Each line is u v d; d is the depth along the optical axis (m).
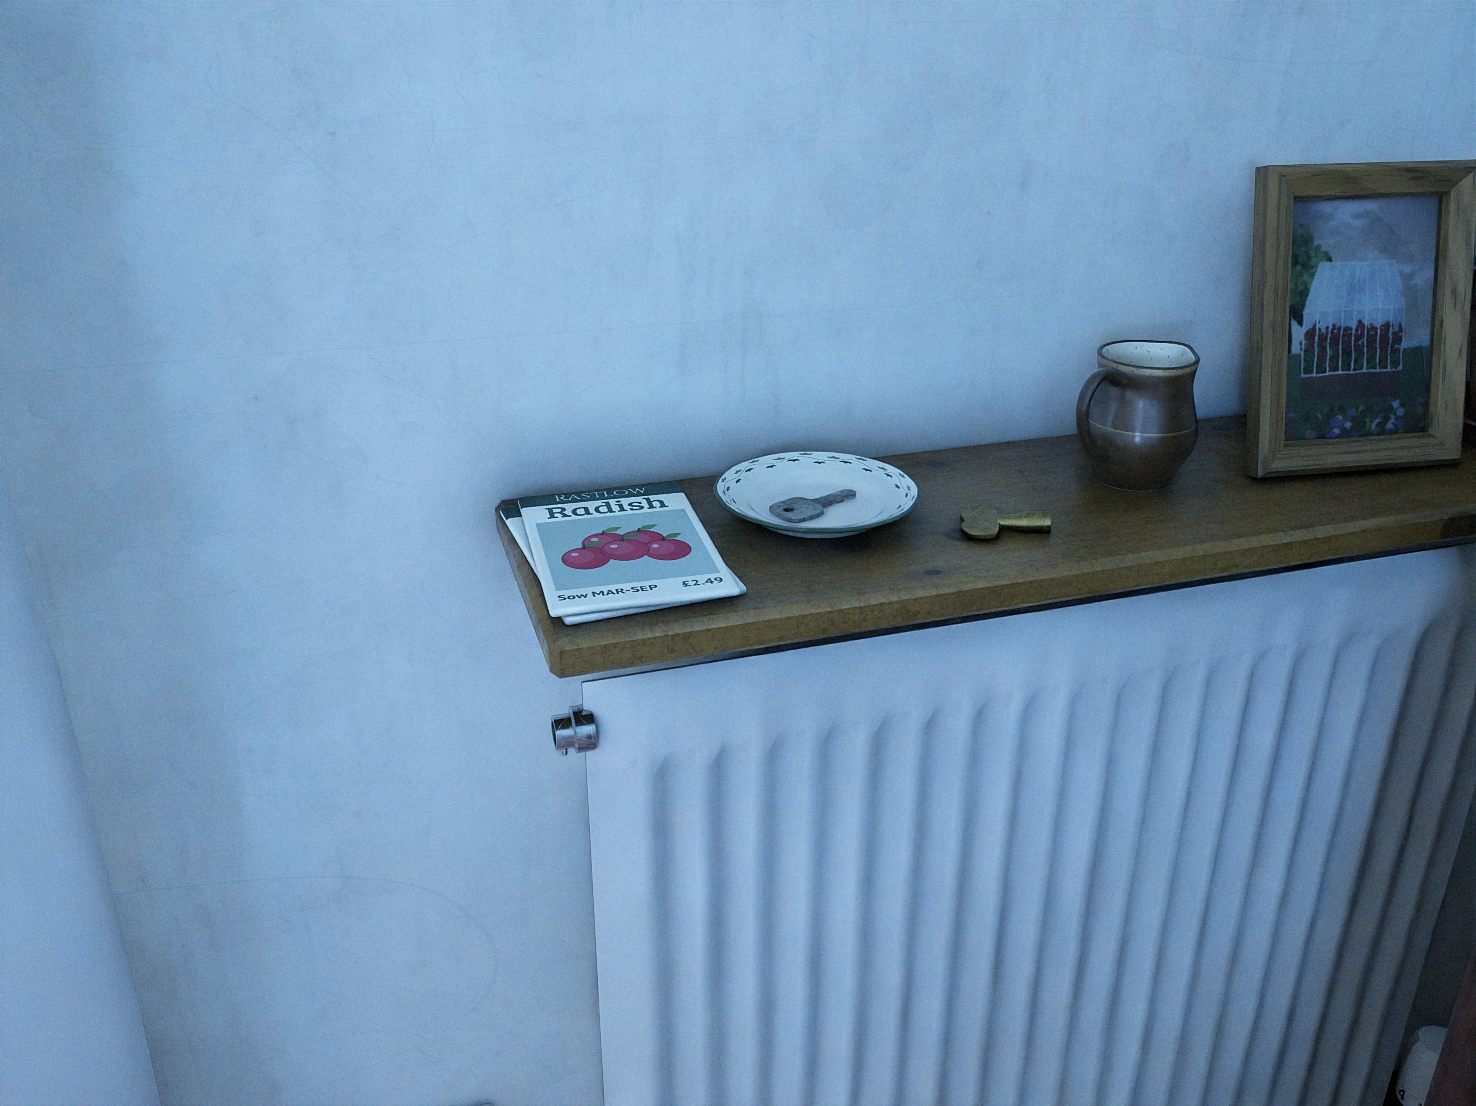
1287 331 0.712
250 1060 0.800
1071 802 0.828
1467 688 0.890
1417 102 0.779
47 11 0.552
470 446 0.685
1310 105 0.757
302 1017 0.799
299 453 0.659
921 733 0.757
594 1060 0.887
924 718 0.753
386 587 0.703
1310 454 0.727
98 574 0.653
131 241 0.597
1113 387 0.694
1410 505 0.698
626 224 0.663
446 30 0.602
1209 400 0.820
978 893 0.832
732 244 0.685
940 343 0.746
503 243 0.648
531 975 0.840
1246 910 0.925
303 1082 0.819
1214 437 0.789
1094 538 0.658
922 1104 0.893
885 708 0.741
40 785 0.586
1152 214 0.754
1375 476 0.734
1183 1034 0.960
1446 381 0.735
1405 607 0.838
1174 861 0.868
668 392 0.707
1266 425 0.716
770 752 0.736
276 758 0.724
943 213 0.714
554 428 0.695
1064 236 0.742
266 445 0.653
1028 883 0.839
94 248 0.593
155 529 0.653
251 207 0.607
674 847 0.746
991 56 0.686
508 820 0.787
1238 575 0.888
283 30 0.581
